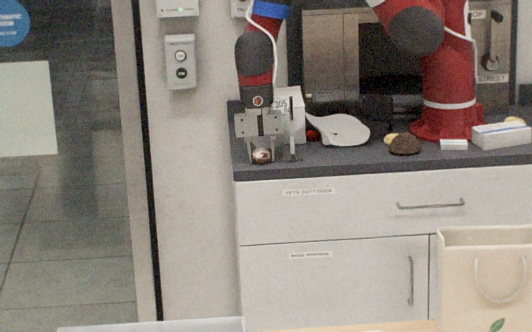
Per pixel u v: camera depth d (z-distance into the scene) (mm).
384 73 3543
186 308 3476
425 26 2814
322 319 3068
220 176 3343
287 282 3026
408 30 2813
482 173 2958
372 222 2984
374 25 3487
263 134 2918
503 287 2011
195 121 3284
